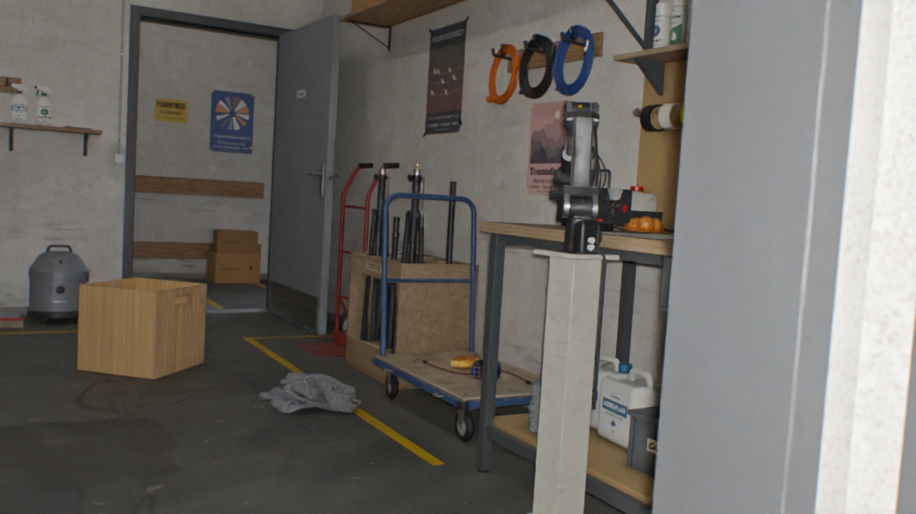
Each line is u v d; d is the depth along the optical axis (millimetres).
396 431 3366
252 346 4945
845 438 811
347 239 5825
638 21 3241
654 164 3132
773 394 773
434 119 4713
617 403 2685
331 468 2874
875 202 798
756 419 789
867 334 803
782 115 769
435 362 3801
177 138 7941
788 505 766
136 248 7832
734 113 819
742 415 804
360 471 2861
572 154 2284
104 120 5643
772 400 774
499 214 4098
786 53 767
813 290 755
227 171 8200
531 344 3839
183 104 7936
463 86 4432
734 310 815
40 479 2603
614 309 3336
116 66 5648
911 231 767
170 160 7929
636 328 3221
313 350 4905
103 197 5684
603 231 2544
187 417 3386
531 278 3848
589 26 3506
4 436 3000
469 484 2797
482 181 4245
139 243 7841
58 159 5528
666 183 3075
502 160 4083
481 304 4233
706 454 843
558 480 2260
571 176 2278
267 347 4942
